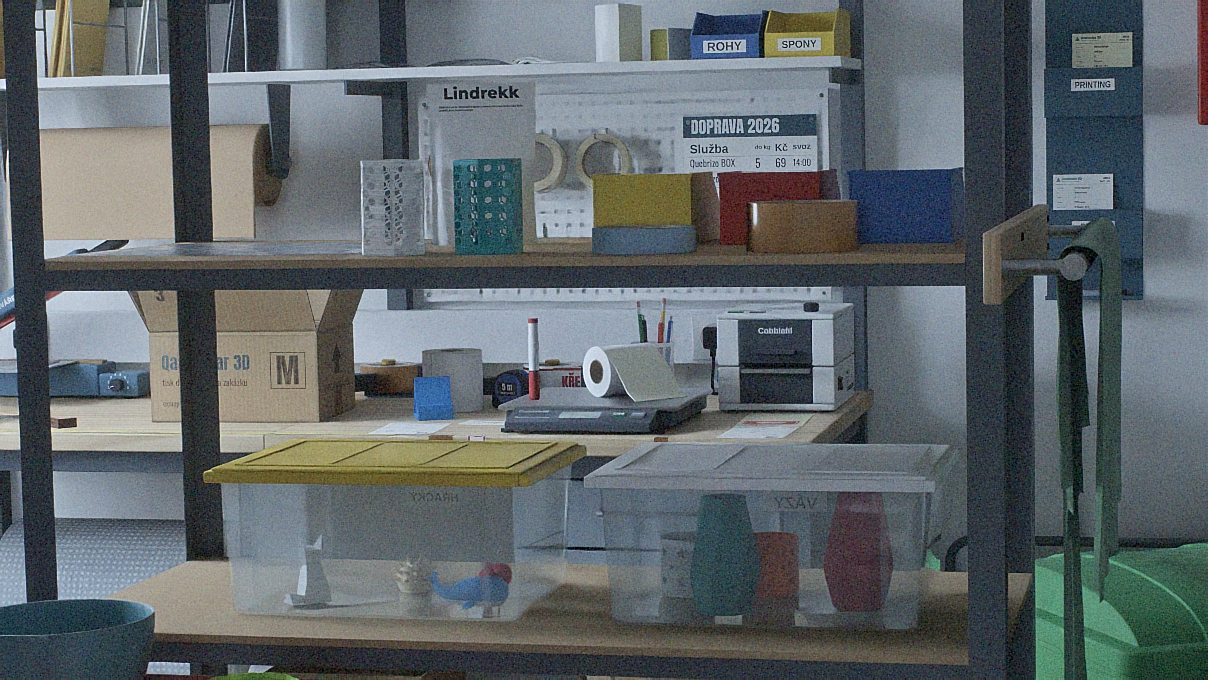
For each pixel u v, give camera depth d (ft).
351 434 13.120
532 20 15.211
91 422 13.968
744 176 8.409
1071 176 14.538
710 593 8.291
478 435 12.998
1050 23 14.494
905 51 14.707
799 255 7.679
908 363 14.863
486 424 13.469
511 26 15.245
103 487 16.136
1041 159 14.580
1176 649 9.412
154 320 13.799
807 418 13.409
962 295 14.754
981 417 7.582
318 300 14.439
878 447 8.664
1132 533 14.645
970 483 7.607
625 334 15.068
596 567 9.363
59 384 15.279
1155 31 14.367
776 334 13.700
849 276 7.648
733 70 14.229
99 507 16.155
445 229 8.844
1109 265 7.948
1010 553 9.069
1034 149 14.584
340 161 15.573
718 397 13.809
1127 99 14.272
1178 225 14.432
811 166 14.819
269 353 13.741
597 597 8.759
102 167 15.102
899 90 14.735
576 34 15.156
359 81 14.704
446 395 13.824
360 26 15.467
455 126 8.833
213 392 9.731
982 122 7.505
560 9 15.165
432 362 14.074
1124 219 14.334
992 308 7.546
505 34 15.258
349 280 8.021
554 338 15.173
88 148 15.144
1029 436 9.016
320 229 15.642
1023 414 9.014
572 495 13.037
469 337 15.296
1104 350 6.882
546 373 14.756
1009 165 8.949
